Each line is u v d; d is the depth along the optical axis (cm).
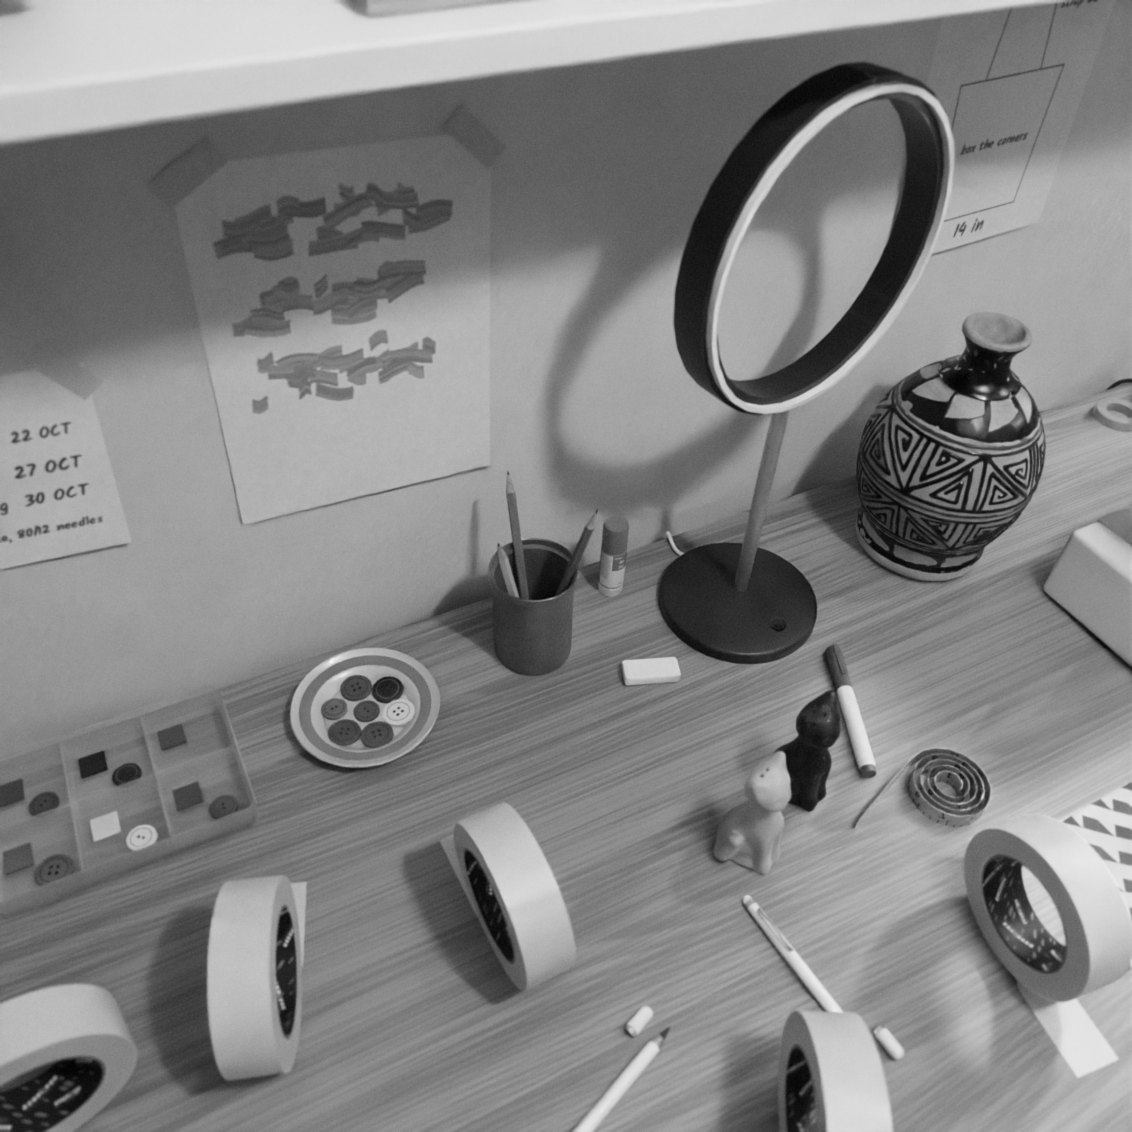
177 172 58.0
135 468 69.6
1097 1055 65.1
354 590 87.6
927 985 68.2
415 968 67.9
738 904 72.1
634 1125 61.3
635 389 87.5
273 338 67.9
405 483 81.5
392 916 70.5
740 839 71.9
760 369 93.4
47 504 67.9
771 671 88.0
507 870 60.9
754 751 81.8
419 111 62.5
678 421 92.8
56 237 57.4
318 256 65.6
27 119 35.7
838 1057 53.7
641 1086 62.9
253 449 72.9
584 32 43.3
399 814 76.4
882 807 78.4
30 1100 59.1
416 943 69.2
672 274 80.8
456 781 78.8
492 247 71.4
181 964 67.5
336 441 75.8
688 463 97.5
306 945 68.8
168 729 80.7
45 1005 54.8
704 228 60.5
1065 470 110.4
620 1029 65.4
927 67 79.0
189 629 81.6
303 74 39.1
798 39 71.8
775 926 70.2
